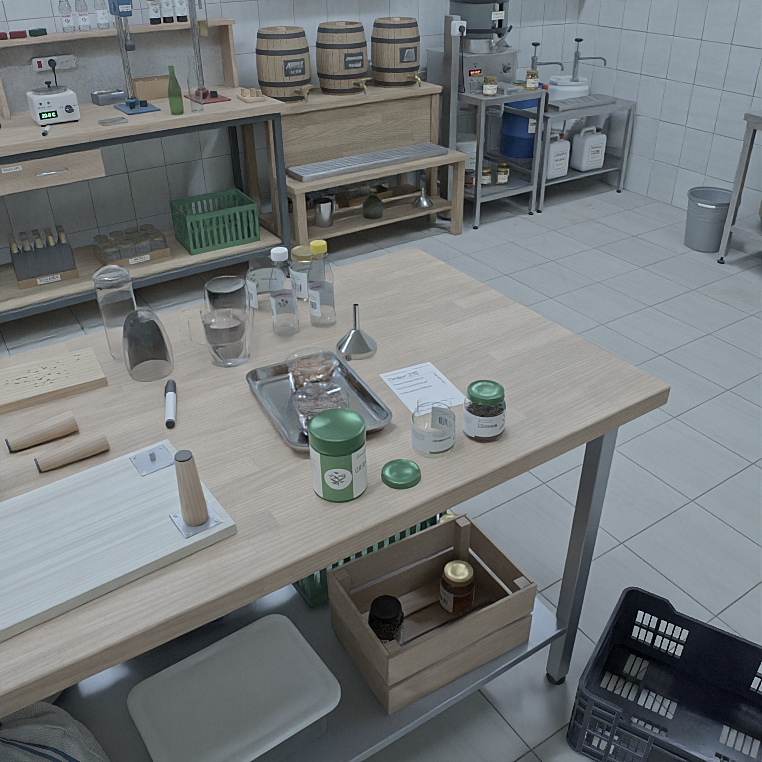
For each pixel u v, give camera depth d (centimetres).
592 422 120.8
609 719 148.9
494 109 483.7
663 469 244.1
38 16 317.8
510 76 426.3
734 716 165.0
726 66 410.5
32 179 289.0
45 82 299.8
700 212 394.0
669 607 169.4
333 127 381.9
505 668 154.8
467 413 114.9
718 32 408.0
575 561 153.1
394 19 388.5
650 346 314.8
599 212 460.4
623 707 167.9
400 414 123.2
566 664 172.1
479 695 173.1
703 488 235.6
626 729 147.5
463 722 167.1
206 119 315.2
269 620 148.6
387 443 116.4
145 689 135.1
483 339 144.9
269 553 96.3
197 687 135.5
